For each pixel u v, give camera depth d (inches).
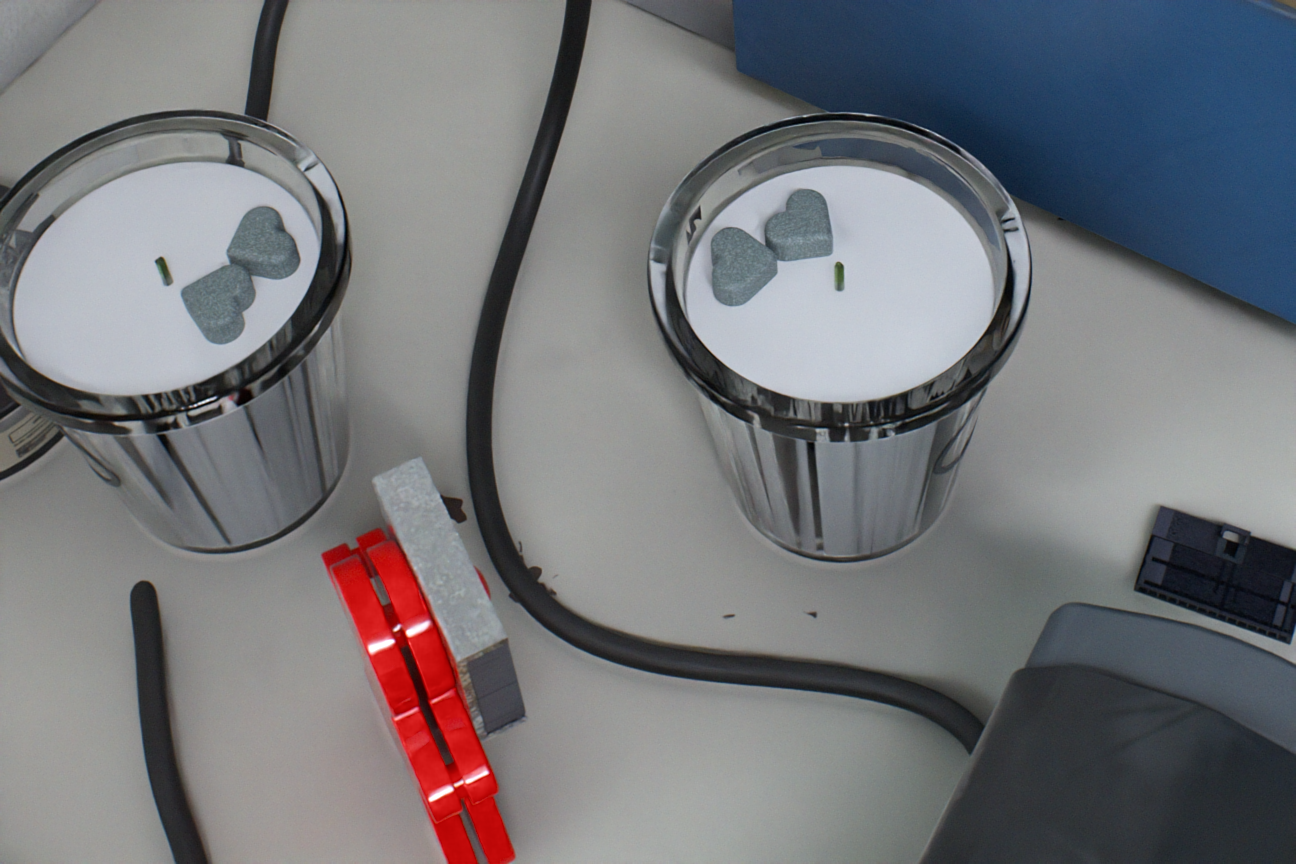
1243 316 24.60
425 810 20.33
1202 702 17.06
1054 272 25.06
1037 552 22.80
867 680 21.64
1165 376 24.12
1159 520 22.74
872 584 22.61
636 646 21.93
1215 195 20.85
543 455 23.70
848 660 22.08
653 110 26.76
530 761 21.50
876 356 20.58
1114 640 17.77
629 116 26.71
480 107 26.86
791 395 20.33
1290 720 16.93
